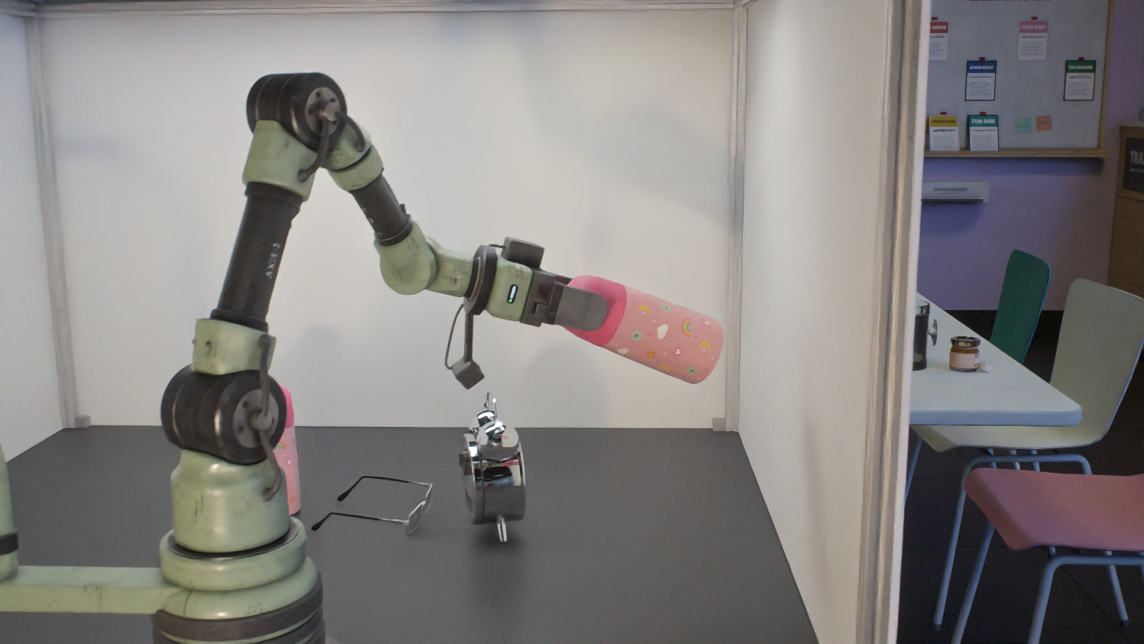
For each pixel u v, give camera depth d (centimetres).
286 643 91.1
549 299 109.1
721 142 175.1
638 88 173.9
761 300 154.1
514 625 115.2
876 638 83.8
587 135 175.6
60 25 175.0
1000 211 588.9
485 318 181.9
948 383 207.9
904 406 79.7
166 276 182.4
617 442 176.9
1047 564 210.6
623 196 177.3
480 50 173.6
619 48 172.9
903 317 78.5
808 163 117.4
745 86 171.4
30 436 175.5
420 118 176.0
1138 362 549.1
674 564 130.2
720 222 177.6
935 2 569.0
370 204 102.7
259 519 90.5
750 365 166.1
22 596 90.6
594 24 172.3
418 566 130.0
